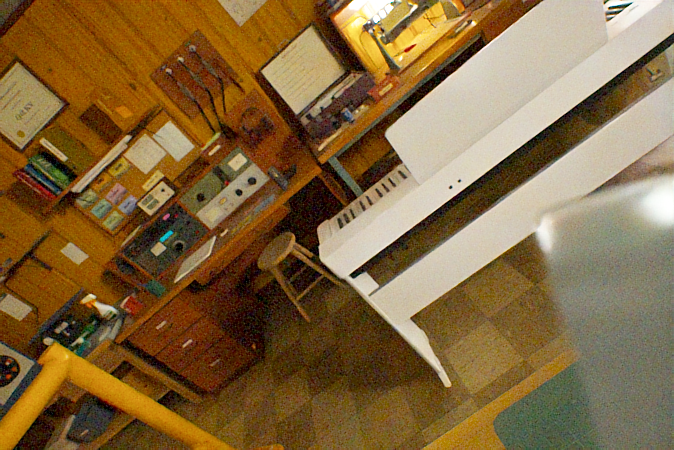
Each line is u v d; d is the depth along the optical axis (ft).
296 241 8.835
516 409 1.160
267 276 9.343
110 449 9.290
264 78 7.335
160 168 7.835
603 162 3.648
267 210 6.219
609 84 3.300
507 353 4.429
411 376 5.078
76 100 7.104
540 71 3.070
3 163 7.321
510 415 1.159
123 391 4.472
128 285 8.828
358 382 5.612
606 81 3.238
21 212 7.748
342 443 5.035
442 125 3.118
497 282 5.244
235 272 8.892
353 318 6.745
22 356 8.602
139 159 7.688
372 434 4.838
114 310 7.642
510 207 3.742
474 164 3.428
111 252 8.422
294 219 8.603
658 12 3.038
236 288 8.752
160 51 7.019
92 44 6.789
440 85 2.895
